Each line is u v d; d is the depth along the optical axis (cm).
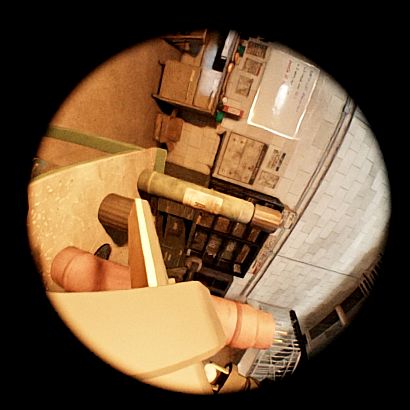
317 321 420.0
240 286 378.7
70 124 86.1
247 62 191.2
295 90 198.3
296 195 266.0
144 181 38.8
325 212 272.3
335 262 318.0
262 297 389.0
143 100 157.4
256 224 40.2
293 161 242.7
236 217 40.1
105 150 41.8
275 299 388.7
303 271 337.7
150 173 39.5
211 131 238.2
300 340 319.2
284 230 296.3
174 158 262.8
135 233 8.5
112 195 28.8
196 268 273.6
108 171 26.7
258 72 195.4
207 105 164.0
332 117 206.4
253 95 209.8
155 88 170.3
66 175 18.1
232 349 373.5
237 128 232.2
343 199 257.5
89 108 96.1
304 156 237.0
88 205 24.2
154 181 38.9
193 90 158.7
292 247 312.9
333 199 260.1
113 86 108.7
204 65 196.2
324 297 369.8
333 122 209.1
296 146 232.4
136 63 120.5
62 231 19.9
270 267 342.0
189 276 313.8
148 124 187.6
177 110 207.5
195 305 5.1
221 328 6.0
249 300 393.5
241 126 230.3
